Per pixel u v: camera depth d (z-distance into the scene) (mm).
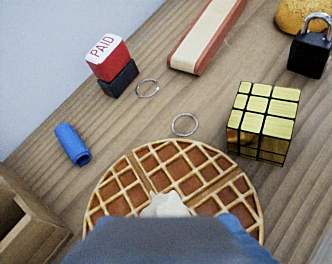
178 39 414
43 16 330
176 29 427
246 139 260
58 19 346
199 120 333
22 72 342
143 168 299
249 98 266
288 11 354
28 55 338
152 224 63
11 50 320
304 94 319
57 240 275
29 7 314
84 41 390
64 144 336
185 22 431
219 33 369
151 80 383
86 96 397
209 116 333
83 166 337
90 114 378
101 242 51
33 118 384
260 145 260
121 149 337
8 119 356
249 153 282
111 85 358
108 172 306
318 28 346
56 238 272
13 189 271
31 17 320
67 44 372
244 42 381
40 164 354
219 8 395
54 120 387
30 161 360
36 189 336
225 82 353
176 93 362
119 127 355
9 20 304
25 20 317
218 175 275
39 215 257
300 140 292
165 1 471
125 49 349
